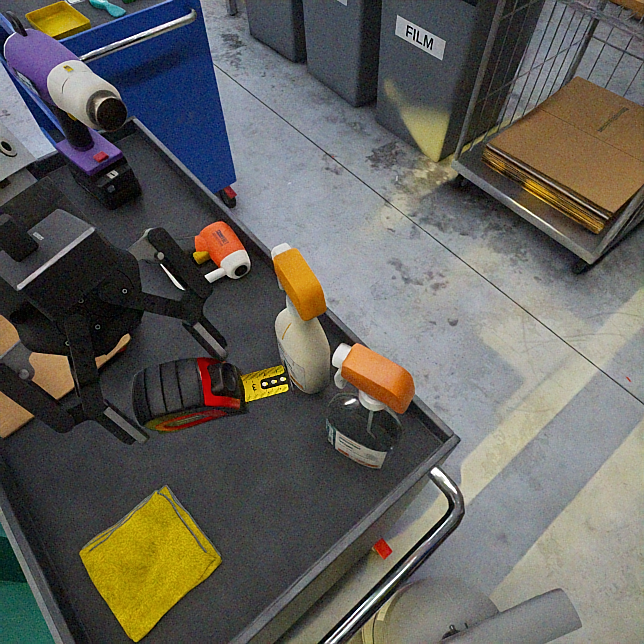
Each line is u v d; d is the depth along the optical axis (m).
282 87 2.552
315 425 0.668
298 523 0.601
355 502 0.614
